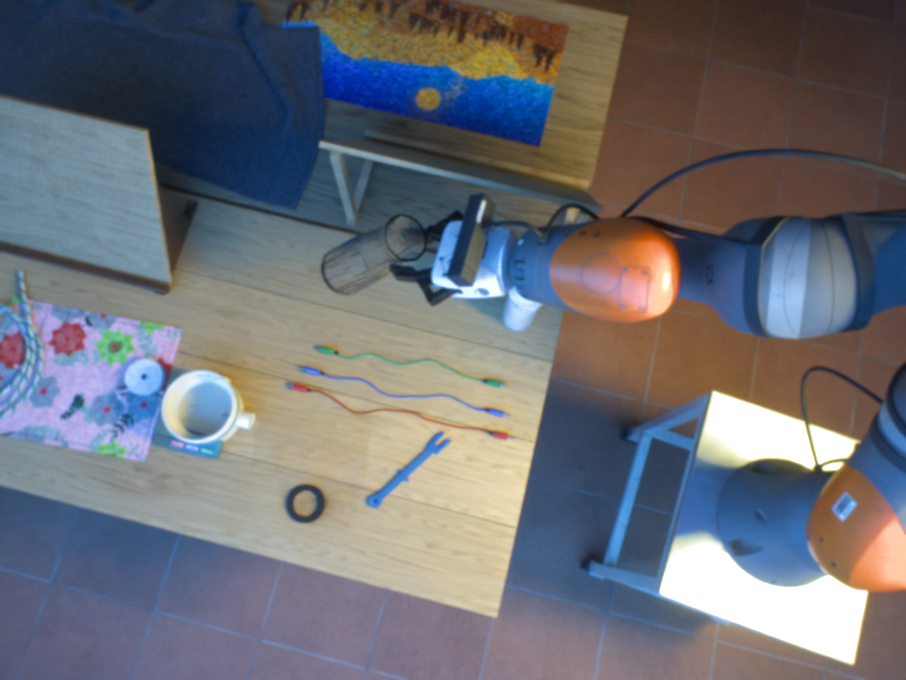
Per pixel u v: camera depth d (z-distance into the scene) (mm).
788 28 2394
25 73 1407
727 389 2080
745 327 800
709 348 2111
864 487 906
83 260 1286
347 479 1219
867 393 969
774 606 1306
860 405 2072
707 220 2215
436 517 1204
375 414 1247
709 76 2345
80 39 1428
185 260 1316
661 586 1313
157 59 1418
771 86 2337
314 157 1367
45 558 1944
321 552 1188
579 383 2081
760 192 2241
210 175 1355
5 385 1251
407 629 1907
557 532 1974
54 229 1249
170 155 1365
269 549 1188
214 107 1392
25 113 1094
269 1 1460
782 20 2402
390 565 1184
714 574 1319
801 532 1143
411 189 1357
